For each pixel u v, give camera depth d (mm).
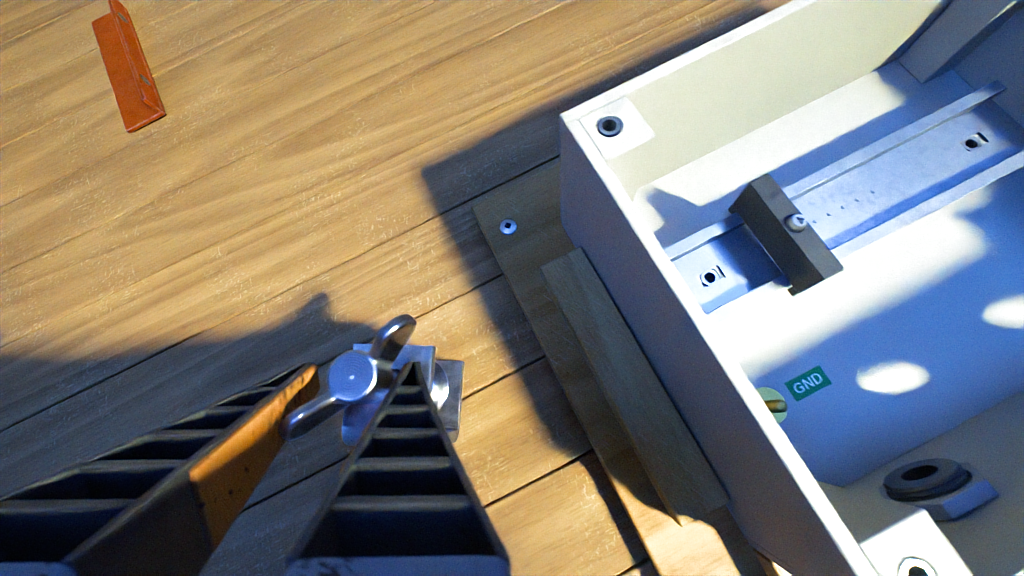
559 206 207
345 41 267
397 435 100
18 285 241
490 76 248
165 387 215
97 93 277
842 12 145
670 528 164
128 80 270
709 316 162
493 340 204
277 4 282
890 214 172
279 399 120
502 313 207
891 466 155
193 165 252
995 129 178
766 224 159
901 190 174
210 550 93
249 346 216
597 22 251
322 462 196
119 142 263
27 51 295
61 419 215
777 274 170
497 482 186
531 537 179
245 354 215
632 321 165
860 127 198
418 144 241
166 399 213
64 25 298
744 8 243
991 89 176
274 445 117
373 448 100
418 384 131
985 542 100
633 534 175
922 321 172
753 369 173
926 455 150
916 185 174
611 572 172
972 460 134
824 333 174
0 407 221
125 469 87
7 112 280
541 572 175
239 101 262
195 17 287
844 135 198
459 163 234
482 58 252
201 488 89
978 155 175
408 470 89
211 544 93
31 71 289
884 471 154
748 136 203
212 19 285
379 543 79
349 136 246
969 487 113
